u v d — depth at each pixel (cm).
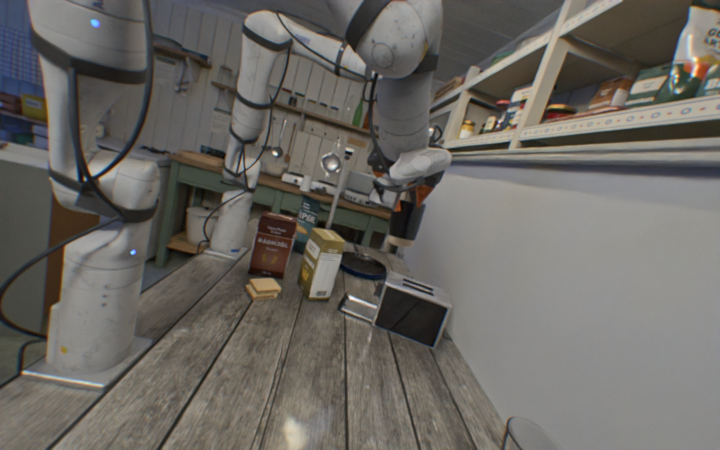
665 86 51.2
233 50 240.3
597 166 52.6
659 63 81.9
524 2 127.5
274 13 64.1
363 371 61.0
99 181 36.1
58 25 26.1
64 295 39.3
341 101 255.0
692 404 32.6
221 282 79.0
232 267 89.3
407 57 27.5
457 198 107.0
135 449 35.7
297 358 59.1
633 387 38.4
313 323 72.7
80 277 38.4
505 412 58.4
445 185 121.9
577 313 48.9
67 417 37.0
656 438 34.8
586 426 42.8
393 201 42.6
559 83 110.9
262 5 207.3
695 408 32.2
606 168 50.8
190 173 209.7
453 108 156.4
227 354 54.8
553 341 52.0
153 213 42.5
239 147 83.0
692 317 34.5
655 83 66.4
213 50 239.2
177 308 63.4
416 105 34.7
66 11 25.6
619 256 44.6
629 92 72.1
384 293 77.6
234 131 79.5
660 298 38.1
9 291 127.3
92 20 26.5
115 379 43.4
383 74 30.0
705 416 31.3
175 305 64.2
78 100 29.2
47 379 40.2
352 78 68.0
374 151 50.0
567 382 47.4
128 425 38.1
